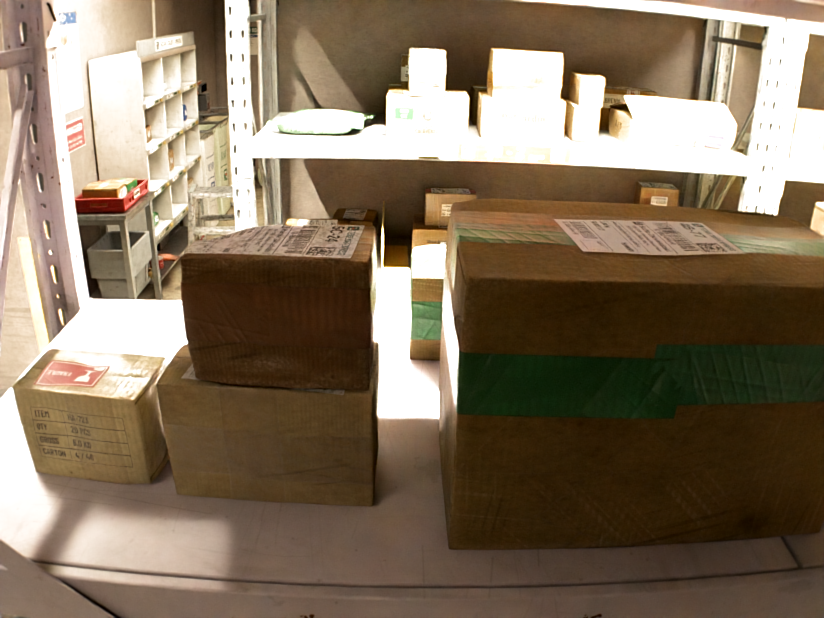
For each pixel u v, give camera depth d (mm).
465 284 431
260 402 516
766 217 588
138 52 4089
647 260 467
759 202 2029
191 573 479
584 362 443
